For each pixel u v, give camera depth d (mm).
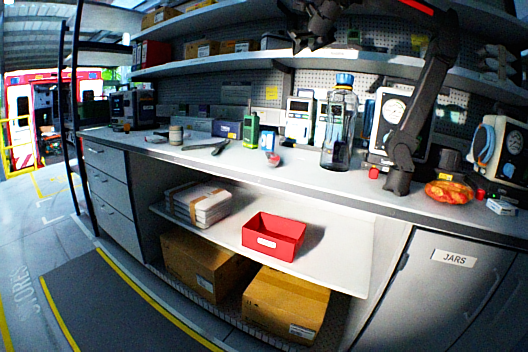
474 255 332
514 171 369
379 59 667
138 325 881
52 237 1375
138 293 1086
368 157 627
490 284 308
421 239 401
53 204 1889
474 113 702
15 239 1184
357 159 767
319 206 1202
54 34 3631
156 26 1209
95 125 1376
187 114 1337
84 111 1416
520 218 302
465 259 346
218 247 1014
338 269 729
